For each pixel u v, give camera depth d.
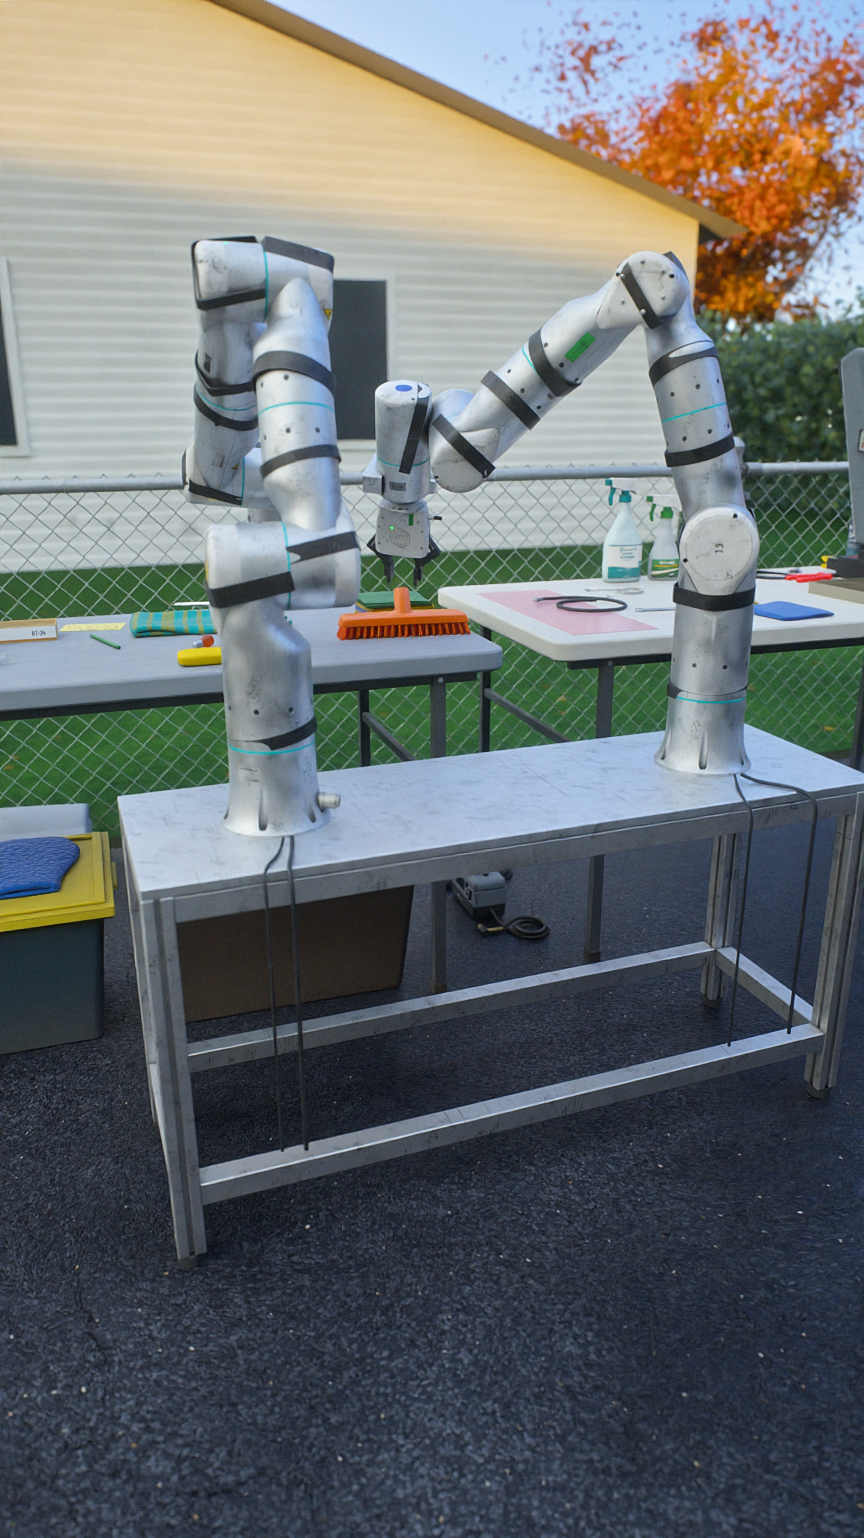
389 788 1.636
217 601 1.348
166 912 1.307
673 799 1.579
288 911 2.054
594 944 2.296
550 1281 1.454
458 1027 2.069
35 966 1.931
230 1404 1.274
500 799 1.585
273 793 1.438
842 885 1.710
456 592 2.617
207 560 1.349
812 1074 1.846
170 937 1.318
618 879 2.729
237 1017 2.109
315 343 1.376
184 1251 1.469
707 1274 1.463
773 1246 1.512
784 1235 1.532
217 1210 1.591
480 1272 1.471
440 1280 1.458
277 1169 1.484
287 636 1.392
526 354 1.615
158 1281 1.459
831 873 1.732
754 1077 1.903
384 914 2.128
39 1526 1.131
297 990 1.363
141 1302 1.424
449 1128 1.570
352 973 2.162
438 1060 1.962
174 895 1.303
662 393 1.620
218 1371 1.319
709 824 1.567
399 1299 1.426
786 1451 1.208
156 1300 1.427
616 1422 1.247
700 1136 1.747
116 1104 1.841
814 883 2.696
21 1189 1.636
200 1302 1.423
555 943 2.398
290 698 1.408
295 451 1.361
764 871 2.770
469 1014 1.922
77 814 2.682
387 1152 1.543
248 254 1.370
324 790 1.630
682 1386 1.293
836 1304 1.410
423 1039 2.029
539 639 2.095
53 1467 1.196
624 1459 1.201
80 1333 1.375
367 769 1.726
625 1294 1.431
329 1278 1.462
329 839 1.438
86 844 2.192
